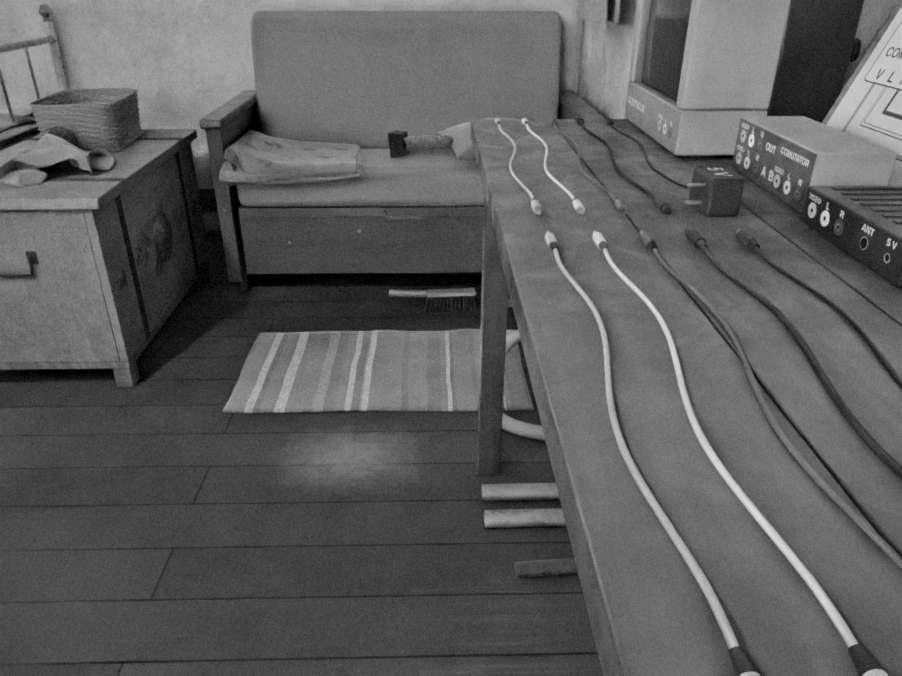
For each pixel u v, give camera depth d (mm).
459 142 2187
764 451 391
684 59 939
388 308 2296
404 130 2509
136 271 1870
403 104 2479
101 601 1232
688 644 279
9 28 2523
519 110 2495
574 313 546
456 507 1449
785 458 385
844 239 655
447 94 2471
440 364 1964
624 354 488
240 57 2589
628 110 1206
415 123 2502
